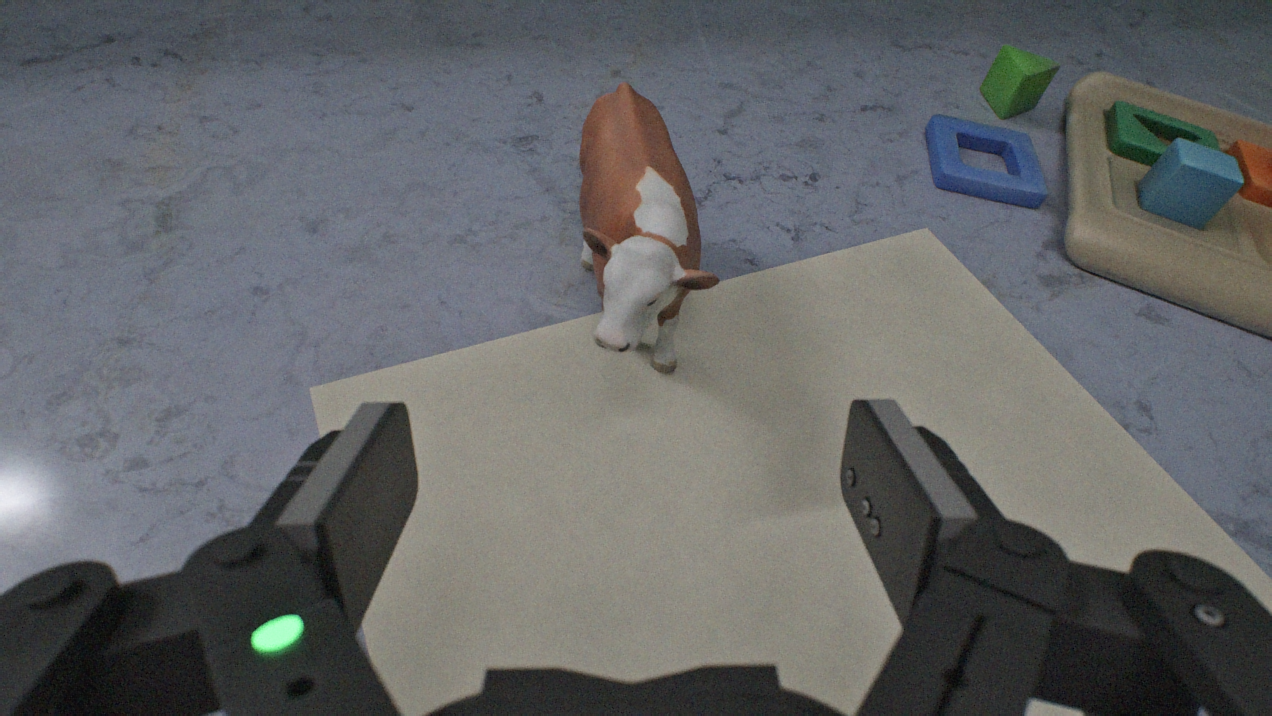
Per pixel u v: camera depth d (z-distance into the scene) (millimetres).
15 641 74
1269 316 331
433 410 252
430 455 241
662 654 210
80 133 319
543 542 227
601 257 237
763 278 318
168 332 259
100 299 264
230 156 323
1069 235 348
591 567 224
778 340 295
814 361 291
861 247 340
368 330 271
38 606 78
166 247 284
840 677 213
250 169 319
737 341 292
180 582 89
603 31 440
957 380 294
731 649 214
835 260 332
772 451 260
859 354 296
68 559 205
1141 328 331
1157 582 83
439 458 241
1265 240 360
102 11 382
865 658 217
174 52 367
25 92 332
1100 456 279
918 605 73
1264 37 575
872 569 236
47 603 78
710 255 323
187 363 251
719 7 481
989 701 62
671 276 206
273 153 328
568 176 346
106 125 325
